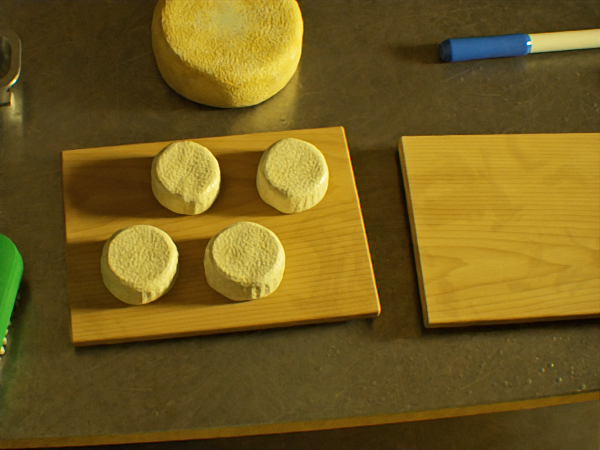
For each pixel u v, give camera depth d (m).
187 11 1.384
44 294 1.259
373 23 1.467
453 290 1.230
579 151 1.328
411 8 1.482
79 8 1.478
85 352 1.222
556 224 1.274
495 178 1.307
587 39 1.427
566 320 1.242
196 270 1.242
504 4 1.489
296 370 1.212
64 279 1.269
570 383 1.201
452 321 1.211
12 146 1.363
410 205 1.288
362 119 1.385
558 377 1.205
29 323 1.240
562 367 1.211
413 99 1.402
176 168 1.267
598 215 1.281
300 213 1.281
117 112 1.389
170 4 1.389
